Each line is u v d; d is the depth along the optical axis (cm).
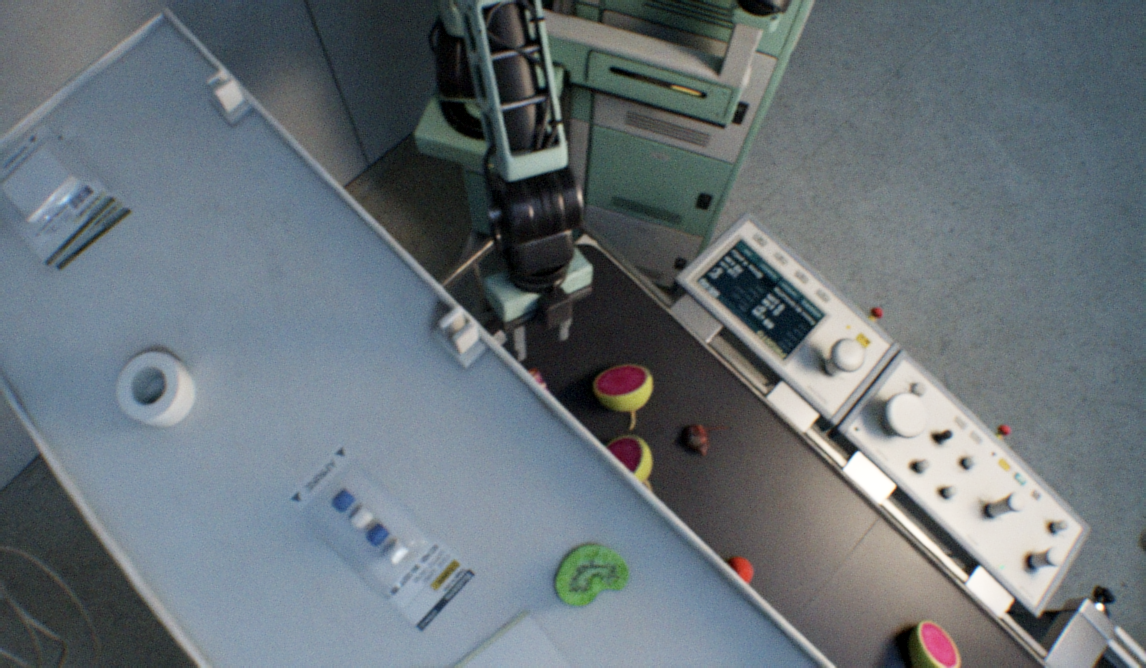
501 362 54.3
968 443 121.9
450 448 52.1
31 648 173.6
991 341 214.8
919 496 116.9
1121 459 204.9
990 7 257.5
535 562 50.0
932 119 238.9
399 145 220.3
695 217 157.5
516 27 67.6
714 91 109.4
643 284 128.7
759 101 118.2
